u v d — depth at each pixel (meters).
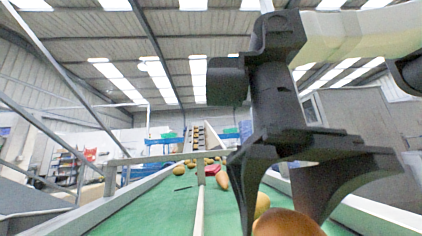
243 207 0.139
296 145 0.112
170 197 0.513
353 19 0.166
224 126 13.712
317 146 0.090
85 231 0.312
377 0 5.129
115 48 6.412
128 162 0.456
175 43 6.429
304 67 9.135
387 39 0.163
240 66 0.167
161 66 7.804
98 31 5.490
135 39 5.878
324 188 0.119
